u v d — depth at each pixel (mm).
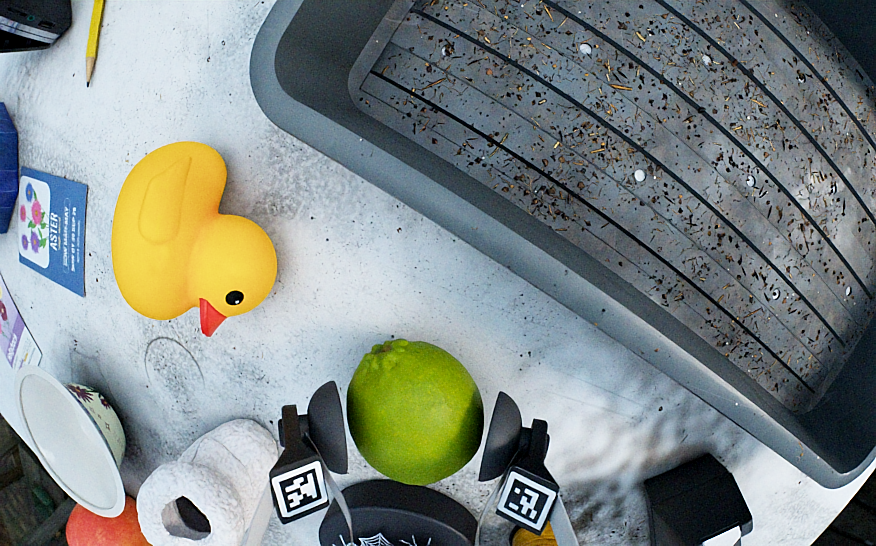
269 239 182
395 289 197
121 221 132
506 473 141
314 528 241
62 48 183
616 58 161
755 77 151
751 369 186
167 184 141
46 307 231
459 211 131
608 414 201
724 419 196
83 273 216
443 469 158
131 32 178
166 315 155
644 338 135
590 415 202
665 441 202
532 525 127
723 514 151
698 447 201
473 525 215
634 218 174
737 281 175
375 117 178
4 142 188
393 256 193
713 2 147
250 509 199
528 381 201
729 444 199
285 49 130
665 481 197
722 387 136
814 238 167
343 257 196
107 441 200
